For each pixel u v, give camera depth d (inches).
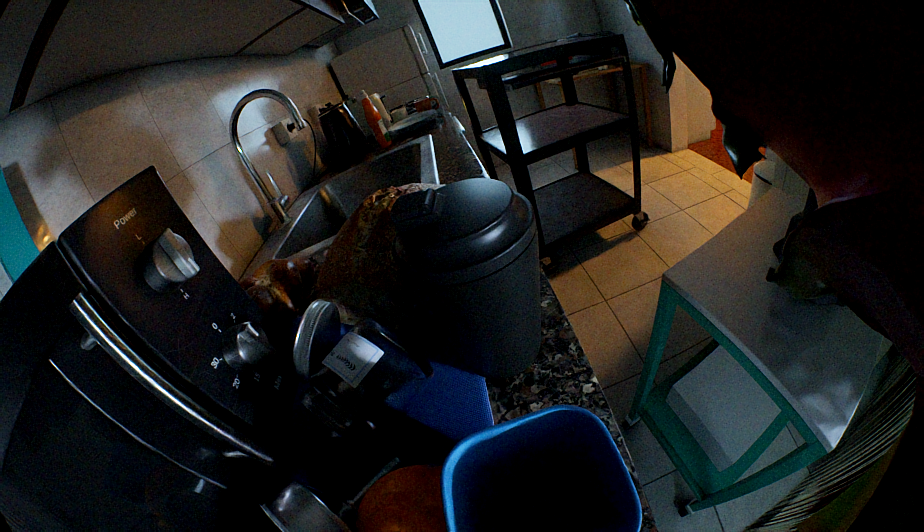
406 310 10.37
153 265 5.27
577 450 4.58
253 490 6.15
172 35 13.35
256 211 29.57
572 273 59.25
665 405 26.89
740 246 15.52
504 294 6.25
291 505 4.64
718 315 13.19
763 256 14.00
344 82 70.07
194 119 21.31
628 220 64.72
